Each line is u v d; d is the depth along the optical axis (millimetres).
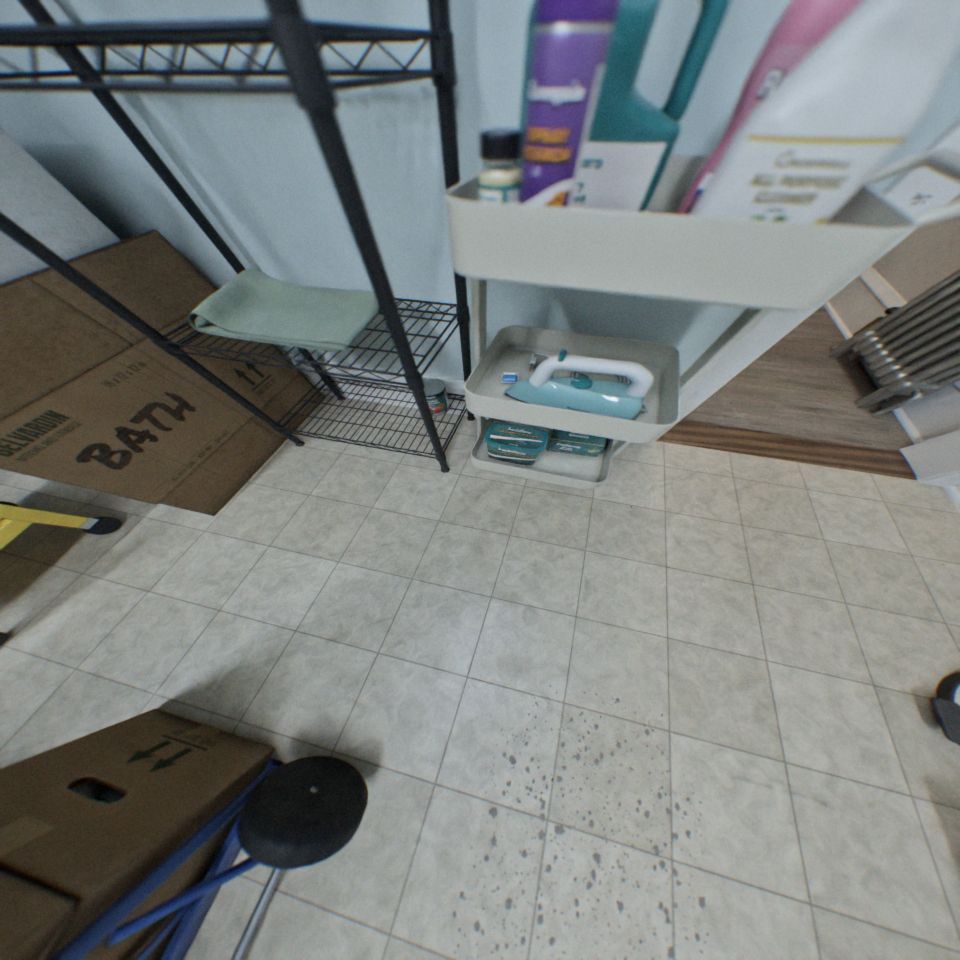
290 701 624
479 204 258
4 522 653
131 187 588
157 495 731
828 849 505
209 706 620
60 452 571
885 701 618
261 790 457
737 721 601
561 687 635
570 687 635
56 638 693
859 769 560
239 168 516
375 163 470
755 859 499
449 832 518
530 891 481
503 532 840
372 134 438
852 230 218
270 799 446
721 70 327
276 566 788
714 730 594
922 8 161
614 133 288
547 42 197
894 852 502
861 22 170
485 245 288
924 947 449
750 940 454
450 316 720
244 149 489
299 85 208
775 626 700
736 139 223
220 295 579
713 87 339
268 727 600
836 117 196
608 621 708
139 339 635
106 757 471
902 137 204
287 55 196
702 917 466
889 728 594
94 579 771
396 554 805
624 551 806
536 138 240
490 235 279
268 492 920
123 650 679
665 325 624
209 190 562
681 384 538
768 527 844
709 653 669
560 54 199
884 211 252
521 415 554
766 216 248
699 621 707
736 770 561
